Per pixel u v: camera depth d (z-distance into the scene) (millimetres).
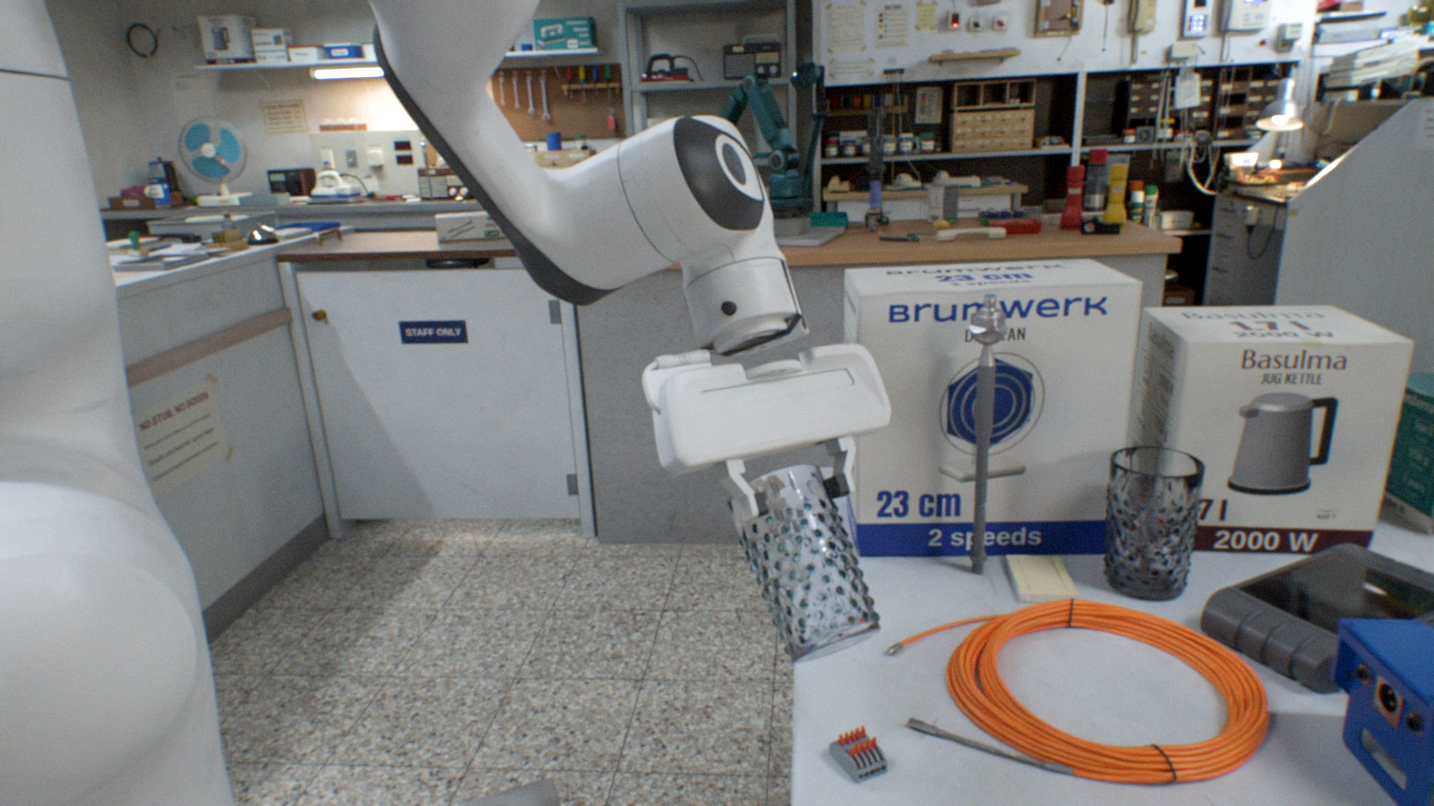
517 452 2745
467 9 481
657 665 2135
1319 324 970
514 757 1852
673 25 4657
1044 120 4620
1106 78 4537
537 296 2591
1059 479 967
